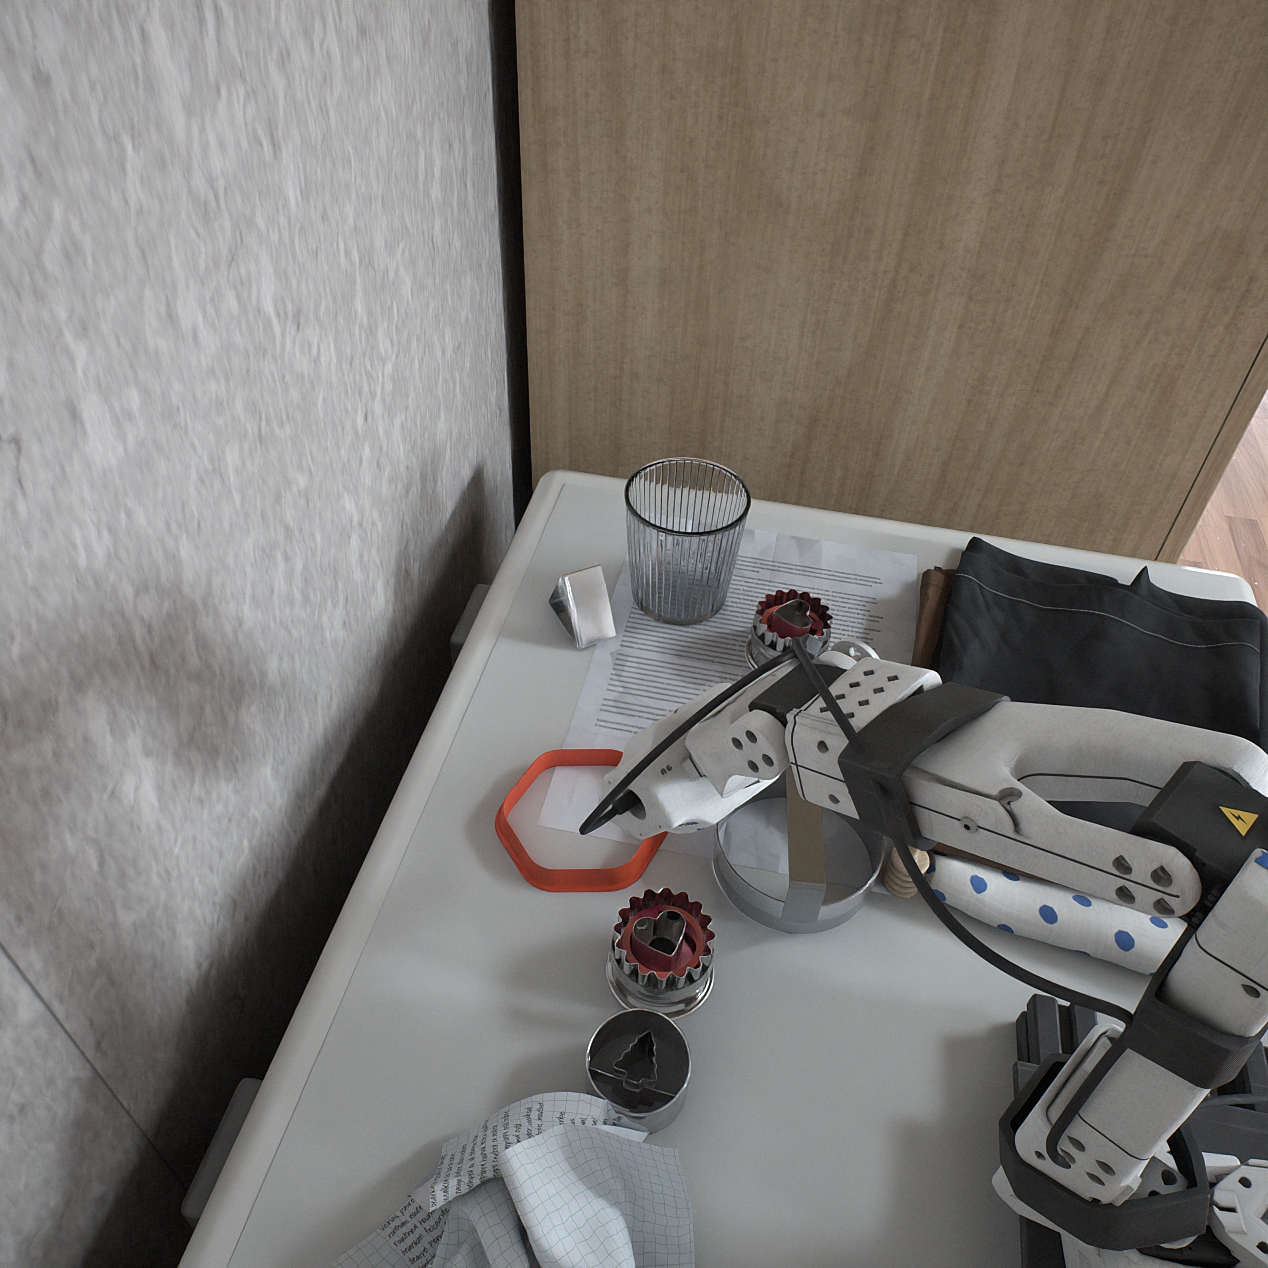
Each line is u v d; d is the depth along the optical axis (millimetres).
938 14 658
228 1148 525
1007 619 701
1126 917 546
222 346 462
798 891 526
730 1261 445
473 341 804
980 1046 516
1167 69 653
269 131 470
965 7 653
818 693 368
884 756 319
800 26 679
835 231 764
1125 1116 306
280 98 474
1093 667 662
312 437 564
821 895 527
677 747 434
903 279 778
